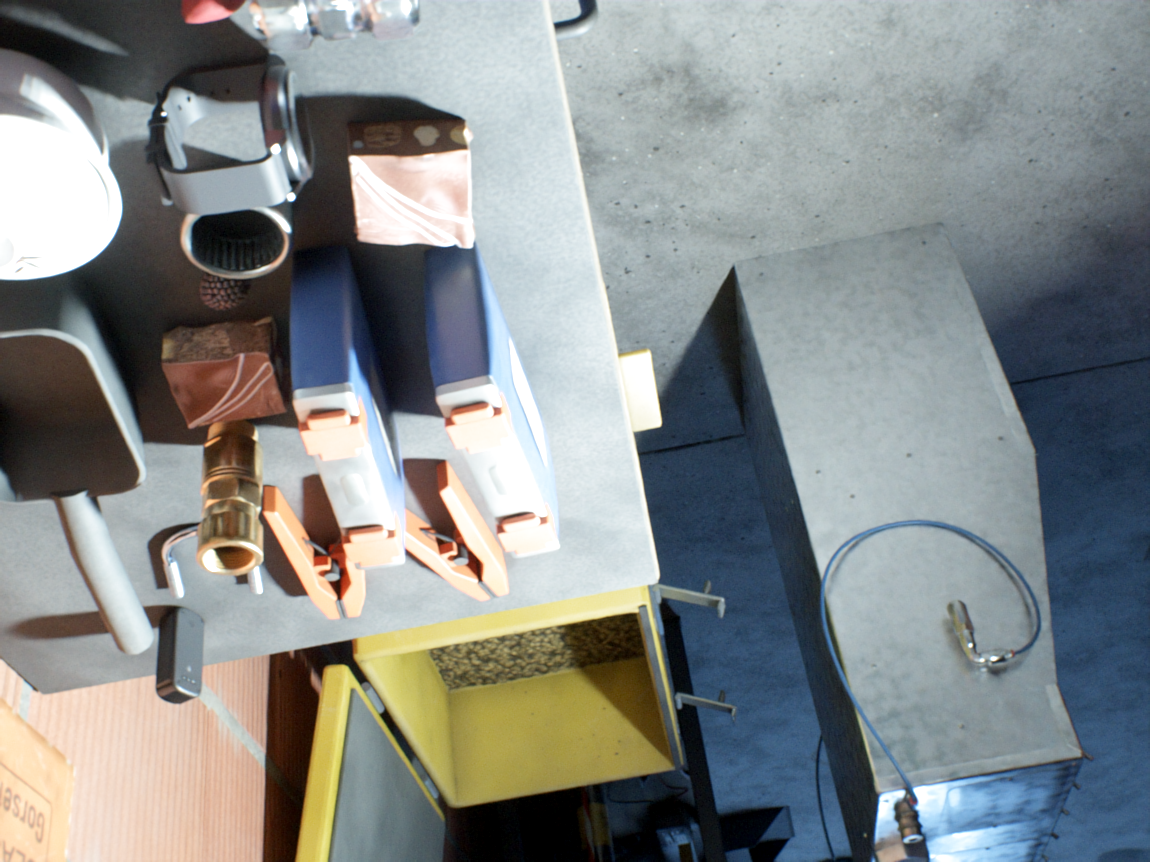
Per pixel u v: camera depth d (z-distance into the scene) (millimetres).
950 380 1825
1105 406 2433
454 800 1830
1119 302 2195
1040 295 2157
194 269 639
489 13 543
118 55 539
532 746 1866
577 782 1828
